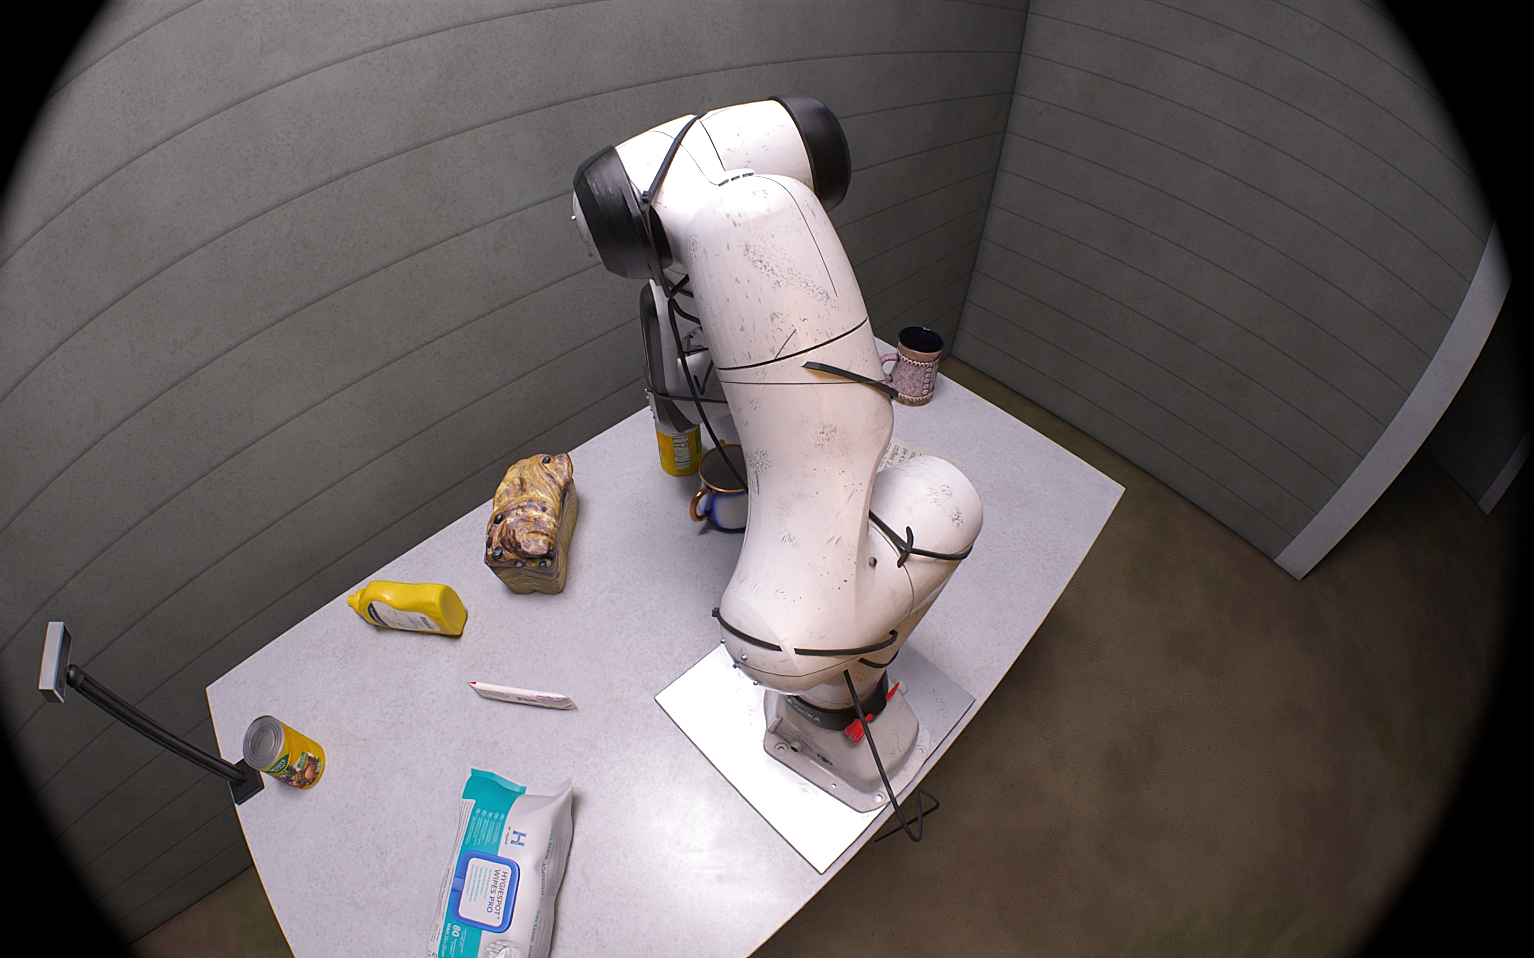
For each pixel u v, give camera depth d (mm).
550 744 668
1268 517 1668
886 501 429
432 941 432
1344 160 940
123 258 417
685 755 665
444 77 615
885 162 1405
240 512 709
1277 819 1077
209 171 458
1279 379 1441
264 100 463
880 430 365
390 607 710
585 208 368
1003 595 816
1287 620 1535
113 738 606
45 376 377
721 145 360
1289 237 1209
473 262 813
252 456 689
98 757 578
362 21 492
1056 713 1420
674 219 357
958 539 431
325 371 723
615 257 384
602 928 516
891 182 1475
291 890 485
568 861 568
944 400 1123
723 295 330
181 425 578
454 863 496
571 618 796
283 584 826
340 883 508
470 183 736
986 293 2232
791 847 586
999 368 2379
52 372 385
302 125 518
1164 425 1887
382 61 543
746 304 325
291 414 711
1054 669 1513
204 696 767
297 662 716
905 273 1819
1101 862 1118
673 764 657
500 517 745
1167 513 1901
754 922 526
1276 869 972
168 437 568
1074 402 2167
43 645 452
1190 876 1037
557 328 1003
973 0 1241
